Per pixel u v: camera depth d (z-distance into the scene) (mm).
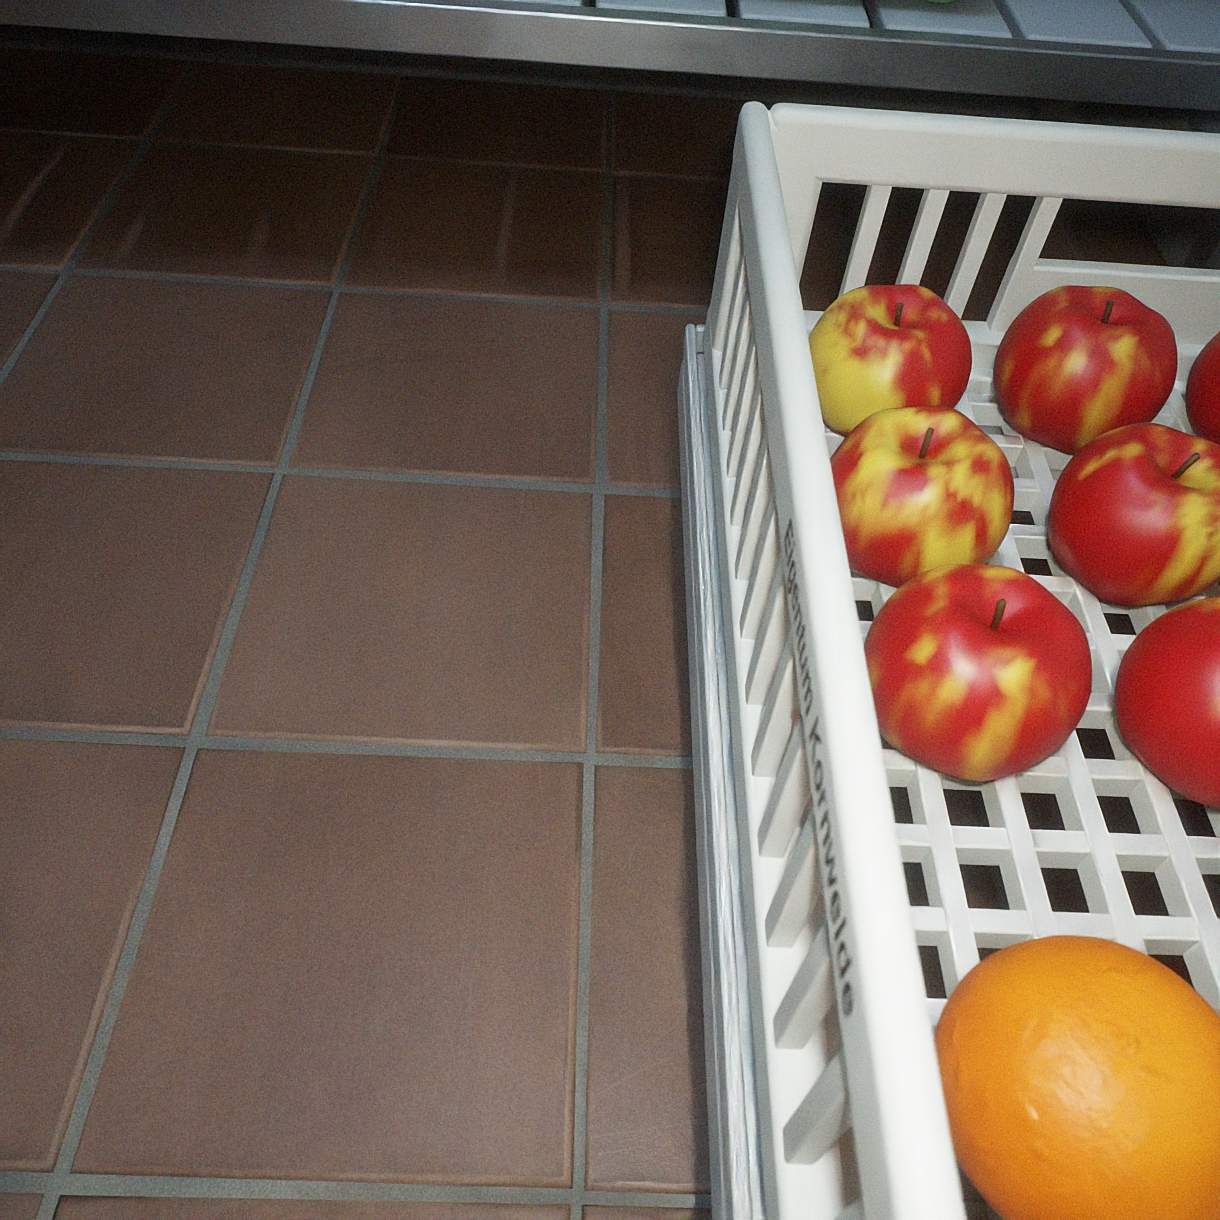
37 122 934
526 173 932
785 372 312
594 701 574
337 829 514
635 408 735
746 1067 308
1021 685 311
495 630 600
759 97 1045
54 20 625
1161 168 435
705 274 847
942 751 327
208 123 952
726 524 407
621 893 502
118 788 520
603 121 1004
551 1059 451
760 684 342
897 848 214
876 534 375
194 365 733
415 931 484
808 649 255
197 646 578
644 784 541
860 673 240
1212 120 860
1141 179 438
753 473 383
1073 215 949
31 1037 443
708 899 346
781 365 315
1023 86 647
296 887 494
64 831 504
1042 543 438
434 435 702
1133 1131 224
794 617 273
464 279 821
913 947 200
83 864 494
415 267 827
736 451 412
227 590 605
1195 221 857
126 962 468
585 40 629
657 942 488
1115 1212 225
